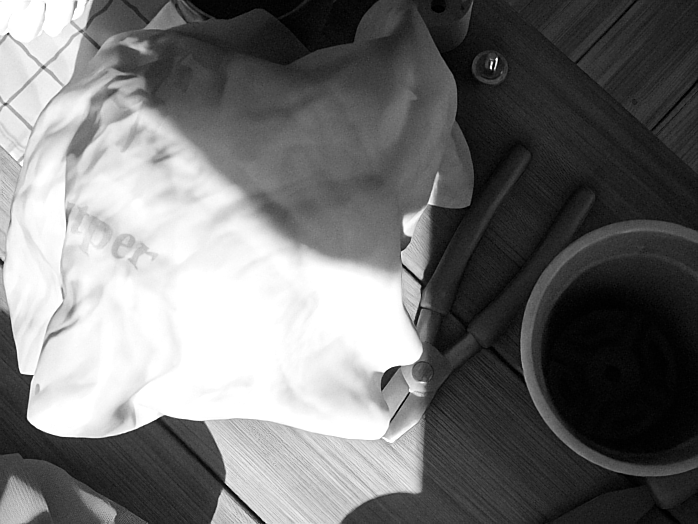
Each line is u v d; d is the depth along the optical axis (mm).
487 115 805
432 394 762
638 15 1759
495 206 782
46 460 770
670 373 773
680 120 1734
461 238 777
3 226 794
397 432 758
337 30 815
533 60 811
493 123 804
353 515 763
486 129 803
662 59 1748
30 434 772
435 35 783
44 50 813
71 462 769
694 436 687
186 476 768
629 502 753
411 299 785
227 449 770
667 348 775
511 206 794
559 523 752
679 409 749
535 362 677
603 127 803
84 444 771
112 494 766
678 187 796
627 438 765
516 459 768
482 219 780
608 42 1753
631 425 768
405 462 768
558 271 676
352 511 763
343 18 816
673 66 1747
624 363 771
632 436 766
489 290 786
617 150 800
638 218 793
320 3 753
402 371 764
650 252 701
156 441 771
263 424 773
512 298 770
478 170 798
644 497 753
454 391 775
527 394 775
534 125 803
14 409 775
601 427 767
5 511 711
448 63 810
